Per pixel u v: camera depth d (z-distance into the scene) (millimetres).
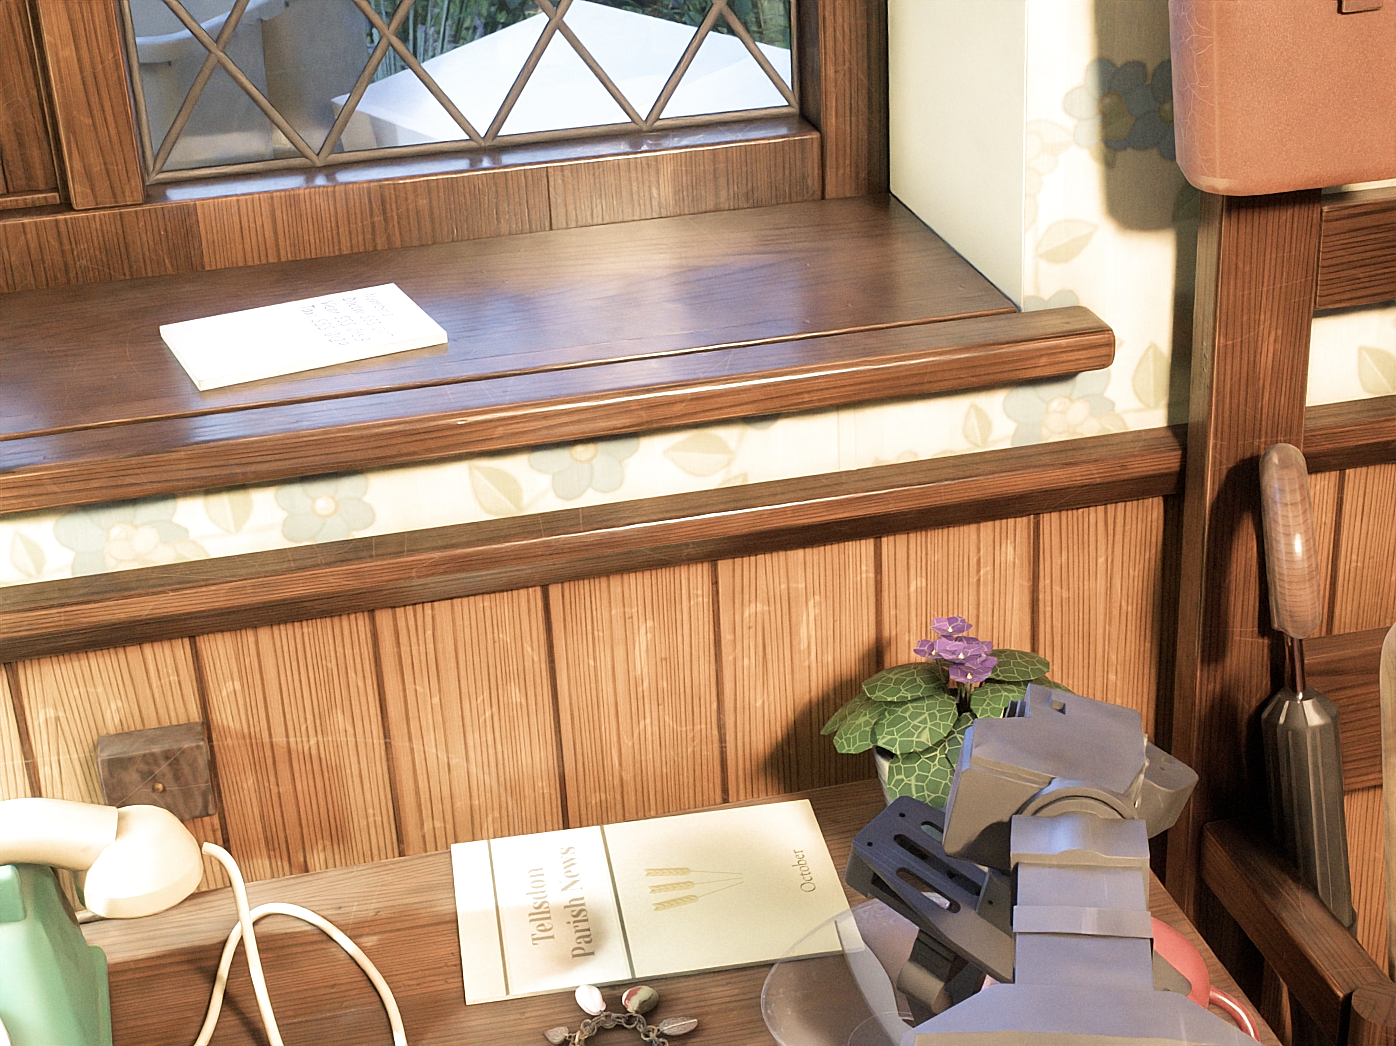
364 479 1180
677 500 1222
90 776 1215
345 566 1177
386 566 1181
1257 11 1048
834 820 1263
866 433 1238
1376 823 1440
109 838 1052
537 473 1202
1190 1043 588
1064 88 1180
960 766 778
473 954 1157
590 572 1219
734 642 1274
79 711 1198
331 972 1153
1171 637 1343
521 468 1199
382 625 1218
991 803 761
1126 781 771
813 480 1237
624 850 1239
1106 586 1317
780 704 1298
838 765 1325
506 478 1199
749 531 1223
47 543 1155
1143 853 717
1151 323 1251
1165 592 1328
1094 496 1272
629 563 1221
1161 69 1188
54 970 1026
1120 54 1179
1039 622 1316
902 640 1299
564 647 1250
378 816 1267
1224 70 1063
